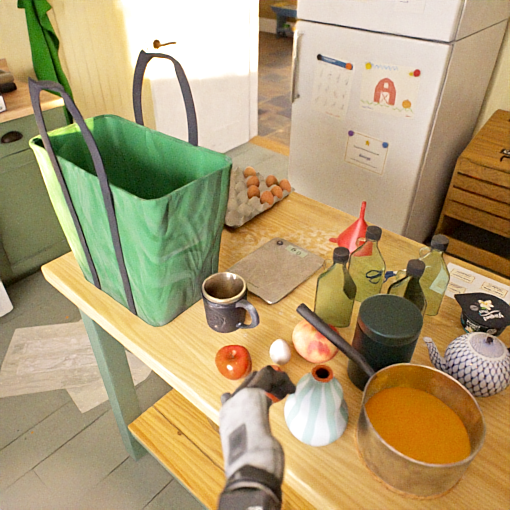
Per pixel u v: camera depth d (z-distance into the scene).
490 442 0.779
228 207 1.344
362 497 0.707
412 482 0.674
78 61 2.674
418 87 1.935
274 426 0.804
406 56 1.909
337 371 0.899
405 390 0.804
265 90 5.099
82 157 1.042
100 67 2.792
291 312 1.029
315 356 0.872
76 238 1.019
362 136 2.228
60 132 0.986
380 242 1.244
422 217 2.502
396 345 0.759
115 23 2.747
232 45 3.375
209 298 0.921
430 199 2.473
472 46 1.979
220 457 1.448
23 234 2.315
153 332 0.981
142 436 1.506
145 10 2.724
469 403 0.730
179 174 0.984
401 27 1.868
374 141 2.197
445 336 0.972
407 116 2.027
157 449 1.470
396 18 1.864
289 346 0.897
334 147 2.371
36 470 1.661
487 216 2.359
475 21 1.883
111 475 1.646
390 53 1.948
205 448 1.472
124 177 1.135
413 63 1.903
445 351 0.860
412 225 2.422
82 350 2.110
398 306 0.804
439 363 0.841
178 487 1.612
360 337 0.799
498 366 0.782
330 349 0.868
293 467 0.745
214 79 3.381
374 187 2.321
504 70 2.436
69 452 1.716
